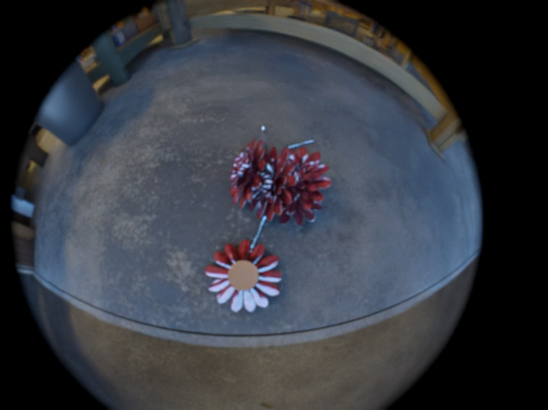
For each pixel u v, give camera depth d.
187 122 0.390
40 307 0.242
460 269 0.252
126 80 0.495
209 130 0.378
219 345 0.263
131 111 0.426
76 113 0.320
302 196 0.271
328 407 0.198
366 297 0.275
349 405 0.189
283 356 0.254
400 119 0.411
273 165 0.270
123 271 0.299
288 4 0.765
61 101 0.217
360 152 0.359
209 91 0.424
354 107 0.407
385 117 0.405
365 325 0.259
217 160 0.355
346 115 0.394
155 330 0.268
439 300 0.242
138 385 0.220
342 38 0.320
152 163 0.361
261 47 0.528
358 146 0.364
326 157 0.354
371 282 0.283
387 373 0.206
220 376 0.243
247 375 0.243
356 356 0.239
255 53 0.504
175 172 0.351
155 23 0.495
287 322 0.273
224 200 0.332
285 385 0.233
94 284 0.289
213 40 0.584
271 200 0.265
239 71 0.454
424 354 0.193
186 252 0.309
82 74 0.239
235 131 0.375
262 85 0.426
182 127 0.386
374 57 0.314
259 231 0.311
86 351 0.230
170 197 0.337
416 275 0.275
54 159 0.419
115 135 0.400
